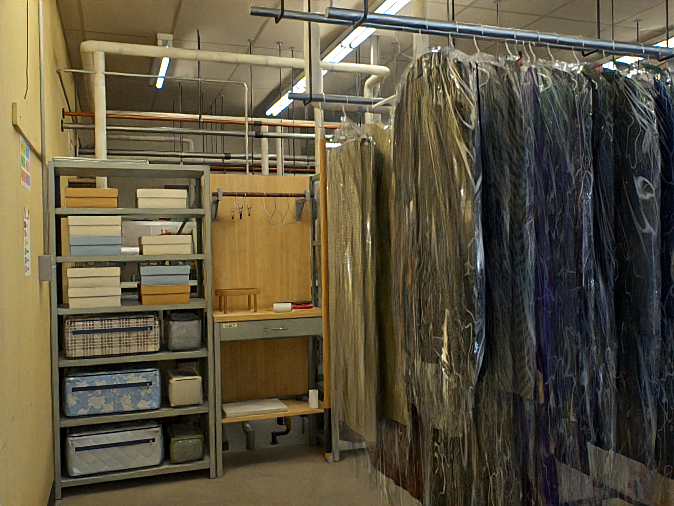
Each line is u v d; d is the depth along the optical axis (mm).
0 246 1850
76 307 3259
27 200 2460
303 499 3177
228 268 3900
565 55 5319
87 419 3278
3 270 1891
